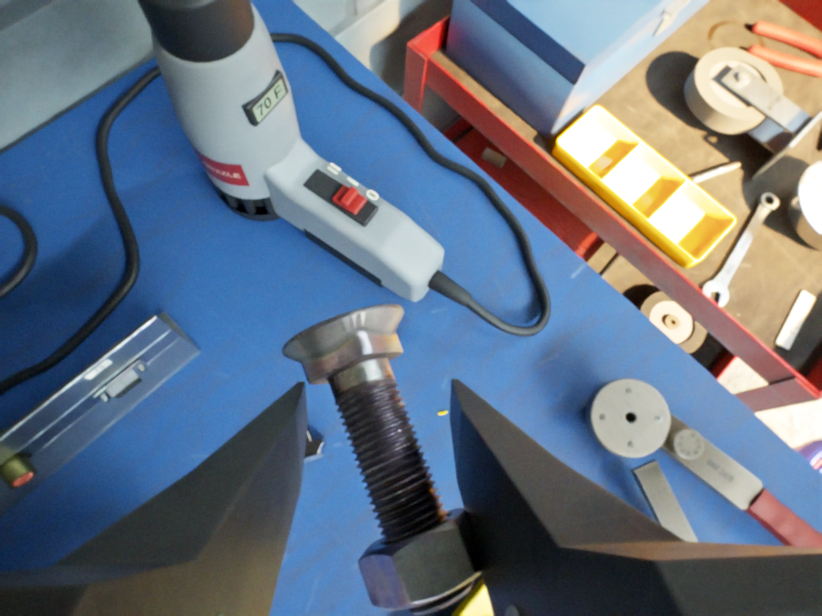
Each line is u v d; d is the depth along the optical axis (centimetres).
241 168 34.5
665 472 38.6
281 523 10.2
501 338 40.9
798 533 34.2
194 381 38.5
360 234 36.1
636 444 35.7
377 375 11.4
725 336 58.0
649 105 67.9
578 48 54.0
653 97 68.3
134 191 42.7
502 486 8.9
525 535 8.1
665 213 63.1
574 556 6.6
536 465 8.9
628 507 7.8
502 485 8.9
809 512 38.4
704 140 66.8
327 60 46.9
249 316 40.2
